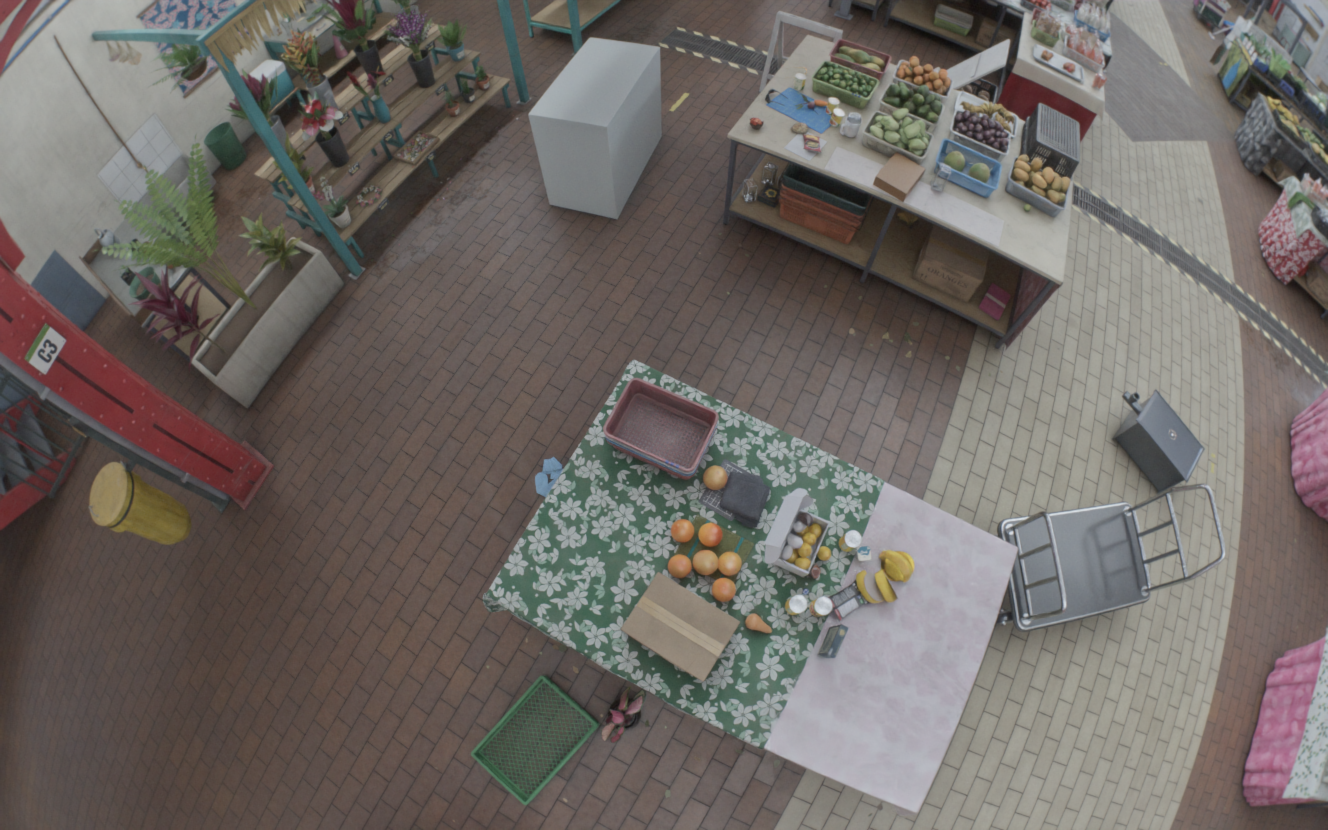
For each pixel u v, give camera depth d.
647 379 2.871
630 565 2.490
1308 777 1.636
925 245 3.783
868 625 2.365
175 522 2.891
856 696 2.236
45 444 3.364
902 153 3.483
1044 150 3.289
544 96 3.705
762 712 2.219
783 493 2.623
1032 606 2.835
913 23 5.492
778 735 2.178
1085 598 2.833
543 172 4.115
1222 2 6.654
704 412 2.608
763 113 3.630
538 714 2.907
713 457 2.699
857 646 2.328
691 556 2.502
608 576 2.469
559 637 2.356
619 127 3.759
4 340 1.445
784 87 3.767
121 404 2.252
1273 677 2.583
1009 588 2.900
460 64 4.550
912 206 3.279
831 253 4.010
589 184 4.093
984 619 2.352
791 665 2.300
